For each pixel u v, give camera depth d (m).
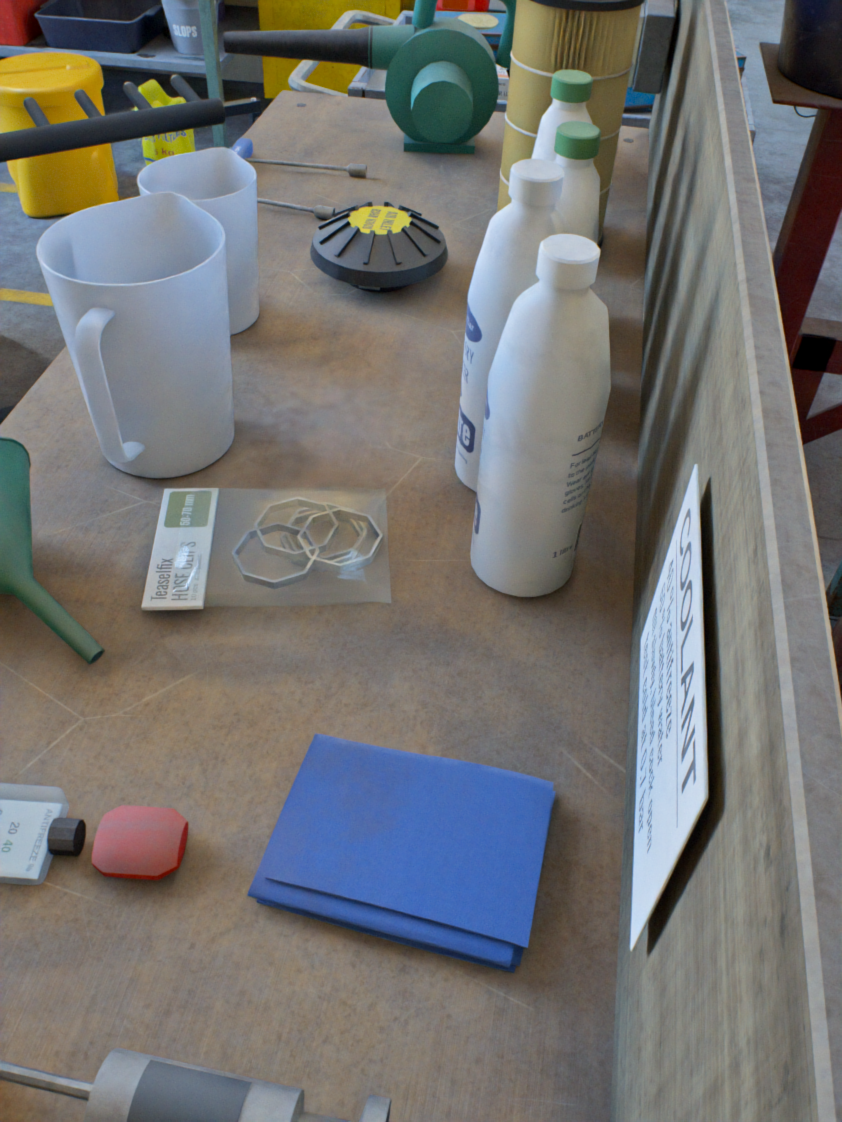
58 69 2.844
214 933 0.539
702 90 0.785
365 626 0.706
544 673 0.681
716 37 0.780
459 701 0.661
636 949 0.481
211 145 3.451
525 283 0.669
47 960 0.524
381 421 0.884
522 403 0.606
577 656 0.693
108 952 0.529
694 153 0.775
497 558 0.707
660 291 0.883
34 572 0.733
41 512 0.781
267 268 1.080
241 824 0.588
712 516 0.464
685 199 0.791
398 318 1.014
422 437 0.869
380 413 0.893
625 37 0.953
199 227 0.769
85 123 1.604
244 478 0.820
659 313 0.862
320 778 0.593
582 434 0.622
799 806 0.273
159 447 0.786
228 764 0.619
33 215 2.982
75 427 0.862
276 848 0.562
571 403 0.601
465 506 0.805
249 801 0.600
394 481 0.824
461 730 0.644
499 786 0.591
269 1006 0.512
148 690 0.658
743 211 0.543
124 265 0.797
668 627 0.492
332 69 3.408
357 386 0.922
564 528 0.682
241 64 3.893
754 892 0.297
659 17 1.118
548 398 0.598
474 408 0.756
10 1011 0.504
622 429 0.889
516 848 0.563
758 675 0.334
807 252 1.129
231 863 0.570
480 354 0.720
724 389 0.485
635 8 0.943
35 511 0.782
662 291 0.865
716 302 0.552
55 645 0.683
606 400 0.622
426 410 0.899
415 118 1.227
